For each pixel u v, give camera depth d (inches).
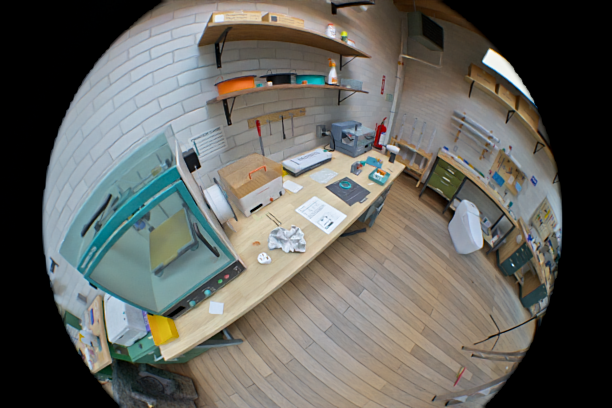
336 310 46.35
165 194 7.55
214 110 21.61
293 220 27.25
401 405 15.23
